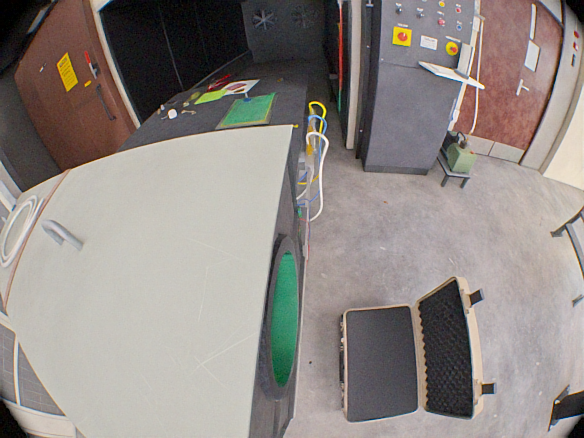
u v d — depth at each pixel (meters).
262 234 0.169
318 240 1.367
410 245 1.280
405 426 0.628
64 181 0.307
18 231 0.232
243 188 0.204
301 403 0.792
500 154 1.754
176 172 0.235
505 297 0.927
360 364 0.766
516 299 0.890
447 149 1.486
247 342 0.119
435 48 0.805
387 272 1.188
